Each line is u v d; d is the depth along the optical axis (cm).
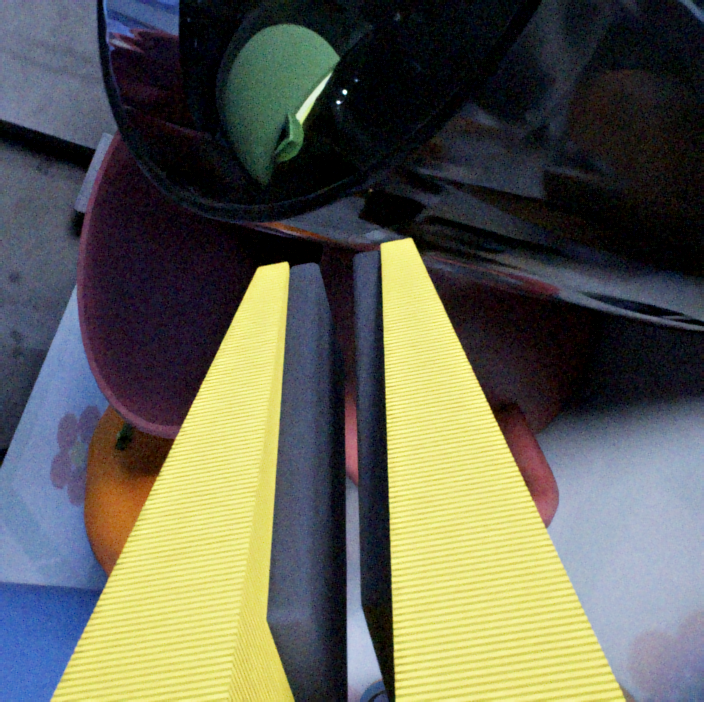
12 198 45.6
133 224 26.8
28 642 30.9
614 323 26.9
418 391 6.1
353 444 21.1
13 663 30.1
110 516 30.7
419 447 5.7
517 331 24.8
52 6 40.8
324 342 7.5
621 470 26.2
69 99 42.7
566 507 27.1
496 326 24.2
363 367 6.8
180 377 26.5
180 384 26.2
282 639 5.4
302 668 5.5
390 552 5.5
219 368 6.8
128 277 26.8
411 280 7.3
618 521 26.1
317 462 6.3
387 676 5.5
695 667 24.3
